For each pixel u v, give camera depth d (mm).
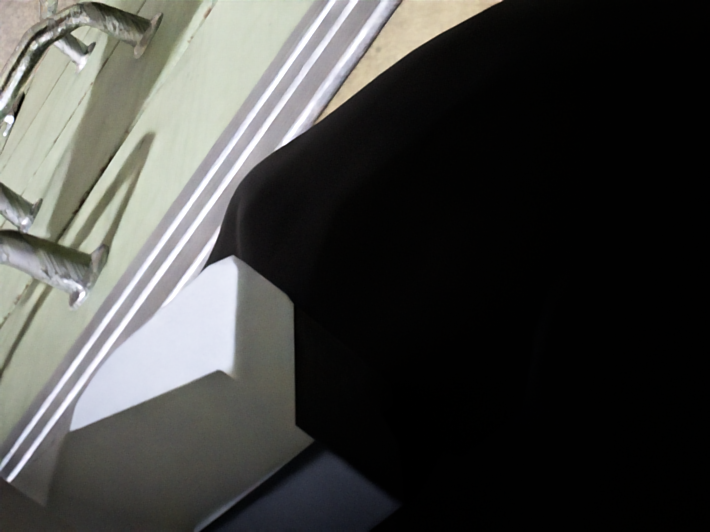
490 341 87
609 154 92
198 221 215
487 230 93
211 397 71
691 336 80
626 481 76
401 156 104
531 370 84
